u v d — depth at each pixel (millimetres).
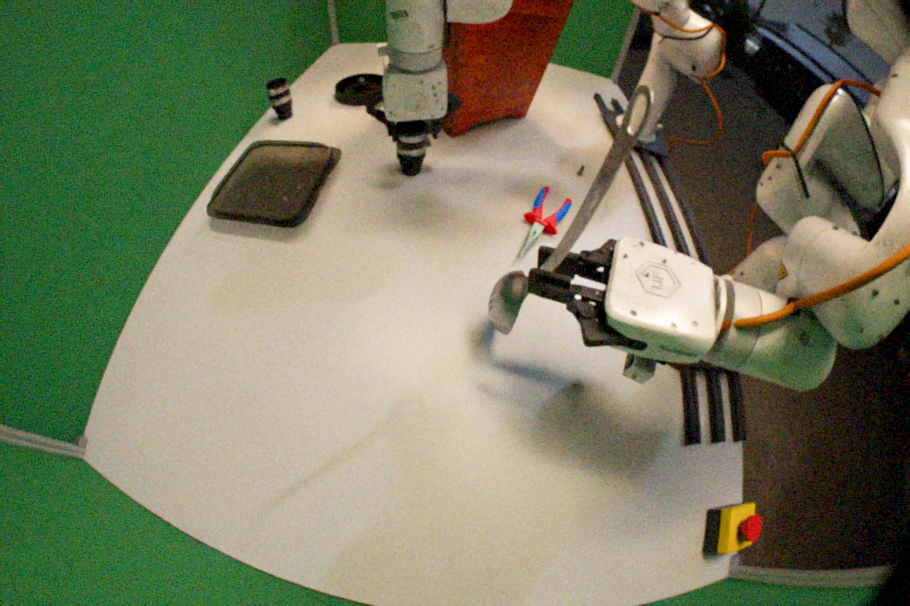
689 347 179
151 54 363
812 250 111
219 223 556
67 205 300
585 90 843
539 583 260
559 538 289
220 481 331
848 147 94
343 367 414
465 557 287
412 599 261
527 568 273
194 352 424
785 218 197
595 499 309
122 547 178
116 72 312
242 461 347
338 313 455
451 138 667
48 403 277
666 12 324
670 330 184
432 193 575
